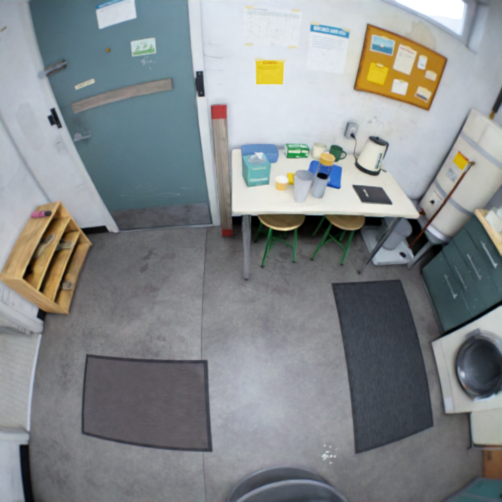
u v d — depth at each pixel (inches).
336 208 40.35
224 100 41.60
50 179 51.18
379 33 25.16
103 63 29.13
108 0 17.13
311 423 42.52
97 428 38.44
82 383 44.95
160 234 74.14
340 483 32.53
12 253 41.47
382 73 33.23
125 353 51.20
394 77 33.41
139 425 40.69
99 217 68.27
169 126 45.75
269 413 44.32
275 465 36.72
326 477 33.96
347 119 45.20
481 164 33.67
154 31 26.00
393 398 43.93
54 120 36.61
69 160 47.71
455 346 41.31
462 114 36.64
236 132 48.82
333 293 62.24
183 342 53.96
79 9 16.40
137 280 63.85
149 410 43.23
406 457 33.74
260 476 32.92
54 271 54.68
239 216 73.52
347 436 39.82
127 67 31.50
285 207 40.02
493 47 15.46
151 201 65.41
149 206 67.06
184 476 34.32
